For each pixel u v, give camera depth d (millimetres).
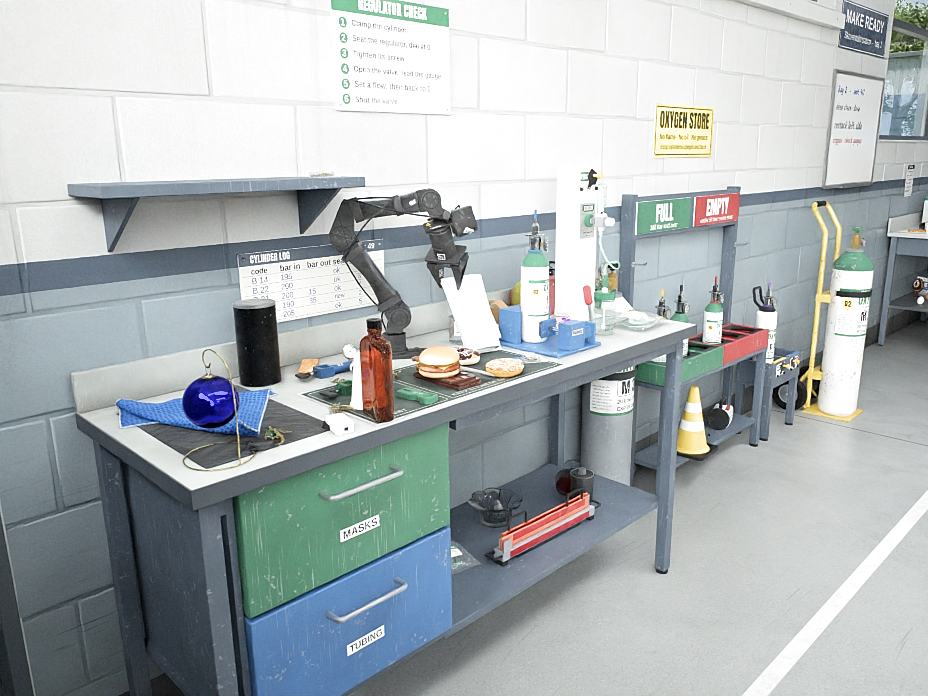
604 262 2992
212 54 1733
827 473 3426
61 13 1502
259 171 1865
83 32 1535
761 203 3917
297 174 1943
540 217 2665
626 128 2945
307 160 1956
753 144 3738
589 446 2929
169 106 1683
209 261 1812
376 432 1514
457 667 2155
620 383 2830
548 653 2211
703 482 3346
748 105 3631
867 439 3824
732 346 3356
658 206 3084
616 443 2890
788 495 3211
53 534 1660
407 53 2119
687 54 3168
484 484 2692
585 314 2496
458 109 2304
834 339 4068
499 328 2177
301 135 1931
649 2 2913
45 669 1697
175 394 1751
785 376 3852
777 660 2169
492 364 1860
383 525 1603
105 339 1670
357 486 1484
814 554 2739
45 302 1570
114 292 1666
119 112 1610
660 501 2566
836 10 4181
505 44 2397
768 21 3634
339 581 1543
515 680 2099
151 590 1727
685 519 3010
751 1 3386
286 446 1430
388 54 2073
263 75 1831
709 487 3295
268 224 1907
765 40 3646
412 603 1709
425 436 1648
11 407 1557
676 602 2455
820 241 4597
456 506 2553
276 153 1890
